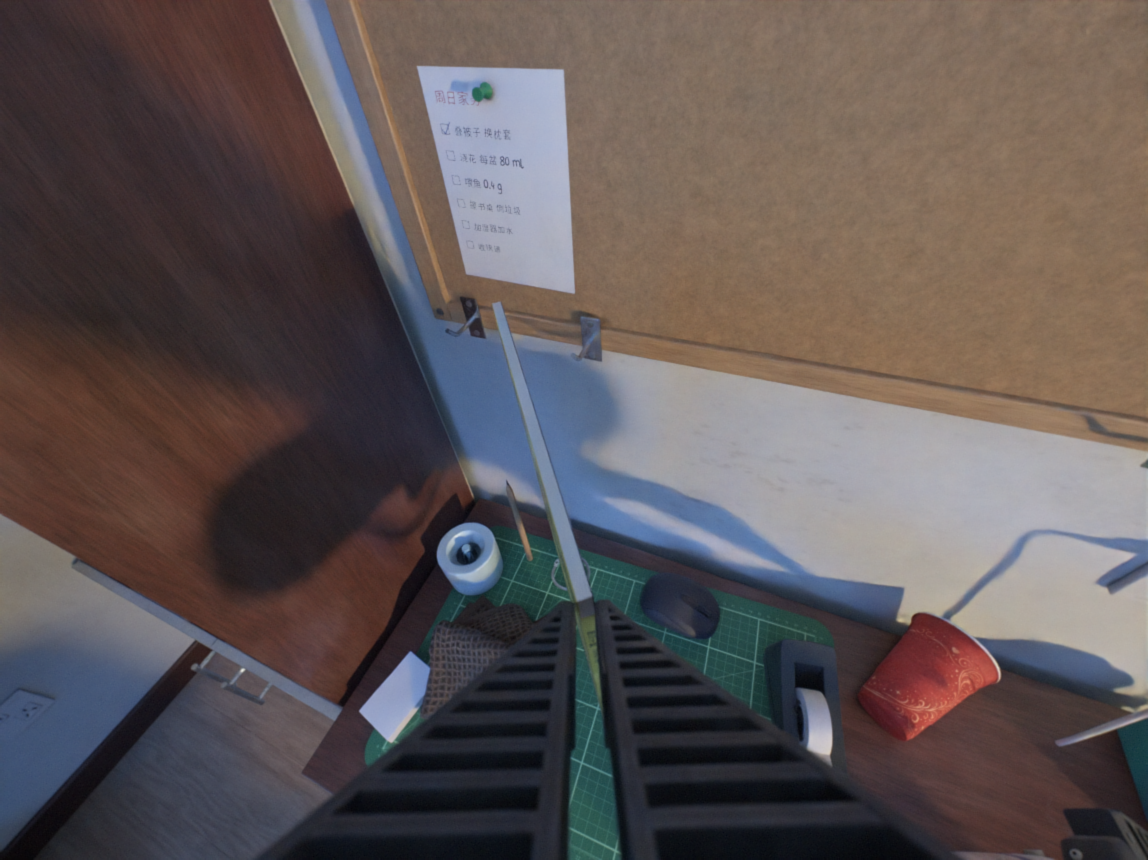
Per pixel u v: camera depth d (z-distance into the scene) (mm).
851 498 432
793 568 545
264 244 331
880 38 212
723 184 280
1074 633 440
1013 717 458
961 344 290
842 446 395
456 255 400
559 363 460
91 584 1048
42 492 253
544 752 73
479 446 634
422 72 303
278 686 786
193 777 1141
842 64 223
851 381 330
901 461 382
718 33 233
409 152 349
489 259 388
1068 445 319
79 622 1043
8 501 241
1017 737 447
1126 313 247
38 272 232
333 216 376
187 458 316
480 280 409
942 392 309
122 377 273
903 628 541
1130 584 367
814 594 565
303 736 1183
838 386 337
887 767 439
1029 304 261
